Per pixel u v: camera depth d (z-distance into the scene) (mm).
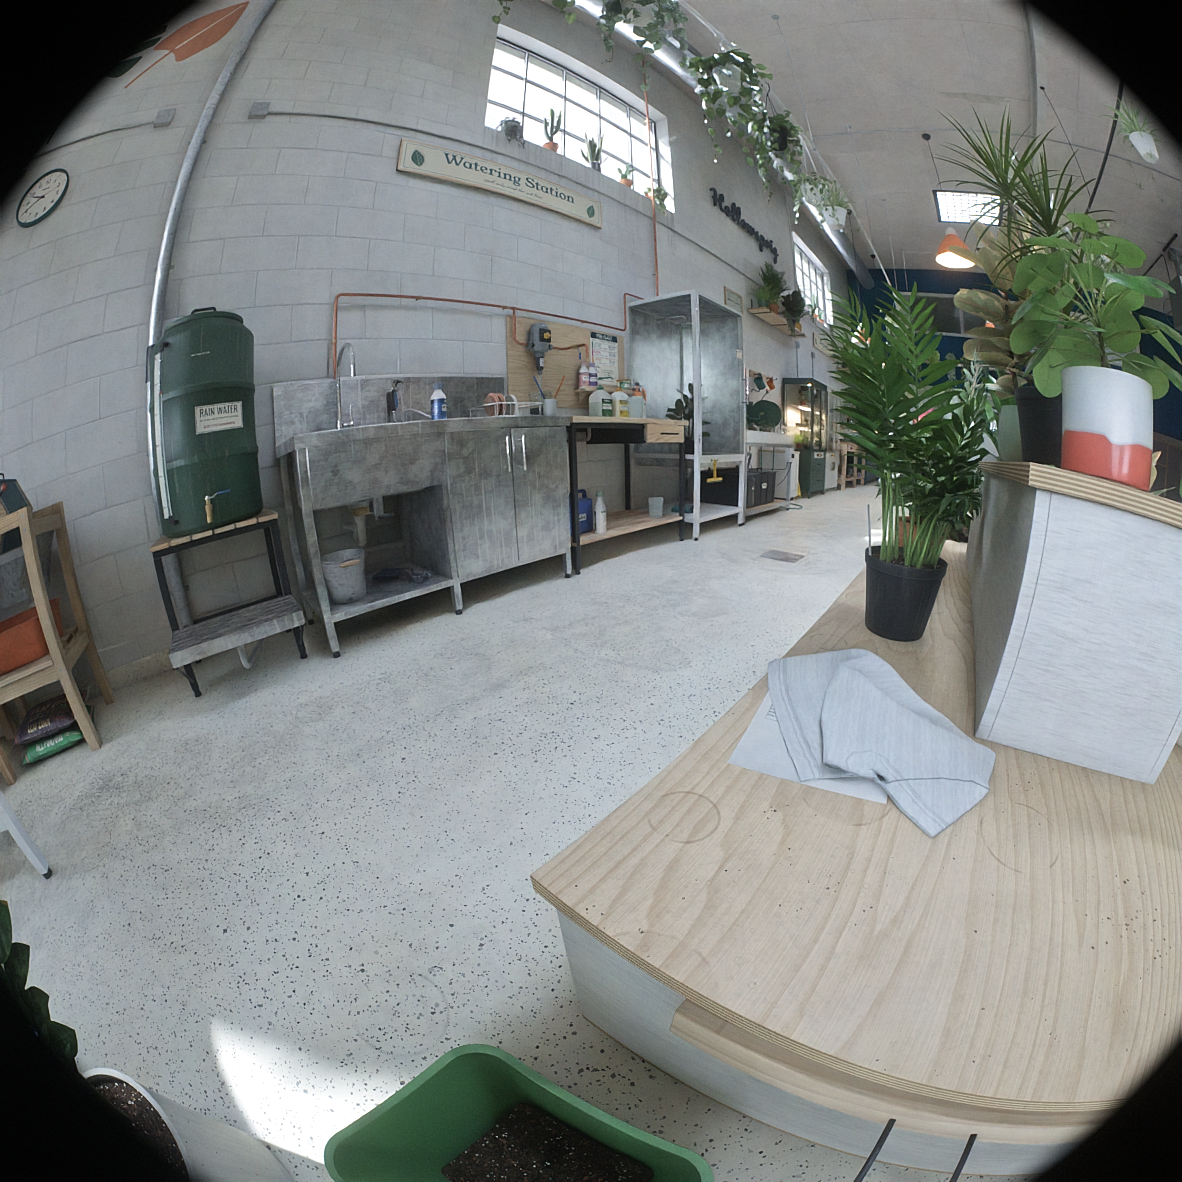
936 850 277
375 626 1944
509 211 2195
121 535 1152
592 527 2861
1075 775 294
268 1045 296
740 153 3938
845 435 618
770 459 5362
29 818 377
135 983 245
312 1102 231
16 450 573
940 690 510
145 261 818
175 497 1081
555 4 540
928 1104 93
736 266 4298
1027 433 599
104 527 1072
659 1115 309
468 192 1944
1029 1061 70
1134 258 151
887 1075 116
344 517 2048
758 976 211
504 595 2318
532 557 2340
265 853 696
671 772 421
